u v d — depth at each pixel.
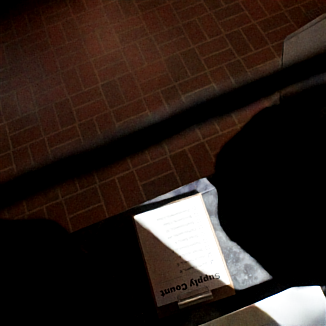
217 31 2.690
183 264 1.153
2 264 0.349
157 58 2.661
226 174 0.429
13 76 2.768
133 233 1.217
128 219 1.238
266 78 0.193
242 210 0.398
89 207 2.274
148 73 2.618
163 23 2.785
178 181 2.267
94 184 2.331
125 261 1.184
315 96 1.605
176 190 1.257
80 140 2.471
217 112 0.192
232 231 0.410
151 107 2.503
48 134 2.522
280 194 0.351
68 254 0.415
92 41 2.804
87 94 2.613
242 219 0.398
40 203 2.326
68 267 0.400
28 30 2.938
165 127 0.190
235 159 0.423
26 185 0.187
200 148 2.336
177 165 2.310
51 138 2.507
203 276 1.131
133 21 2.832
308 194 0.333
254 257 0.399
